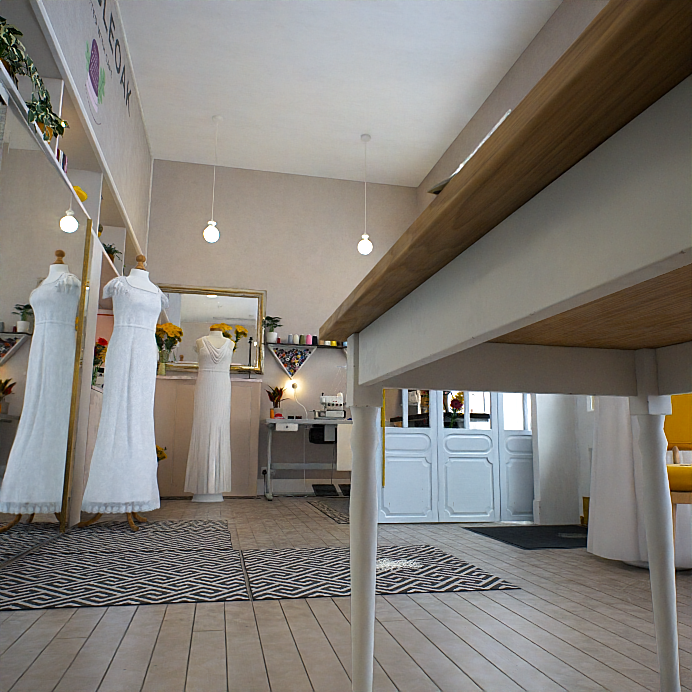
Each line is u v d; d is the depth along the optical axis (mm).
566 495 4022
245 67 4742
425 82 4908
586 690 1267
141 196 5638
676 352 1202
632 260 376
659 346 1235
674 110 346
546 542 3191
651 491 1225
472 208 530
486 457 4074
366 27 4271
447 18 4171
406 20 4196
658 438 1234
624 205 386
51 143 2905
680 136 341
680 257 344
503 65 4677
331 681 1298
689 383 1165
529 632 1658
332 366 6347
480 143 5103
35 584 2118
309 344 6209
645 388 1245
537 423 4060
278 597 1980
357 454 1103
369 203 6742
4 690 1232
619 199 391
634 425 2625
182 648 1494
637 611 1887
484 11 4100
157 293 3863
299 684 1279
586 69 336
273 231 6444
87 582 2157
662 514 1209
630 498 2573
